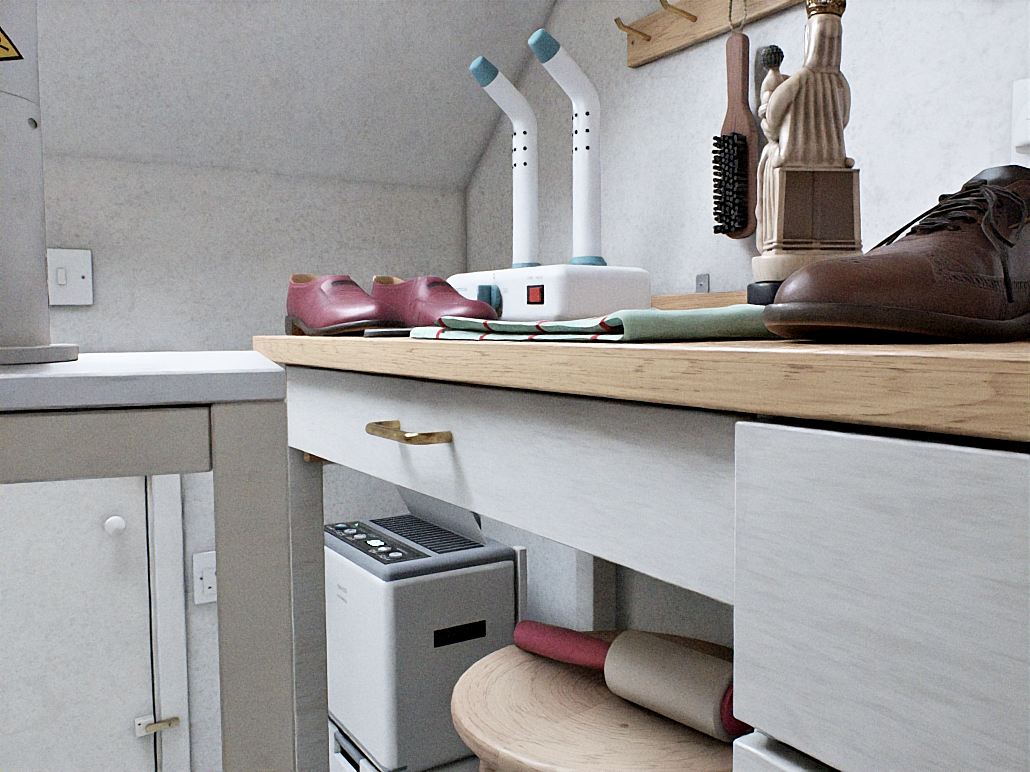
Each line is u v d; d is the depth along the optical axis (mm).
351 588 1329
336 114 1445
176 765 1448
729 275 1123
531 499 582
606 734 620
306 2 1266
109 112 1296
